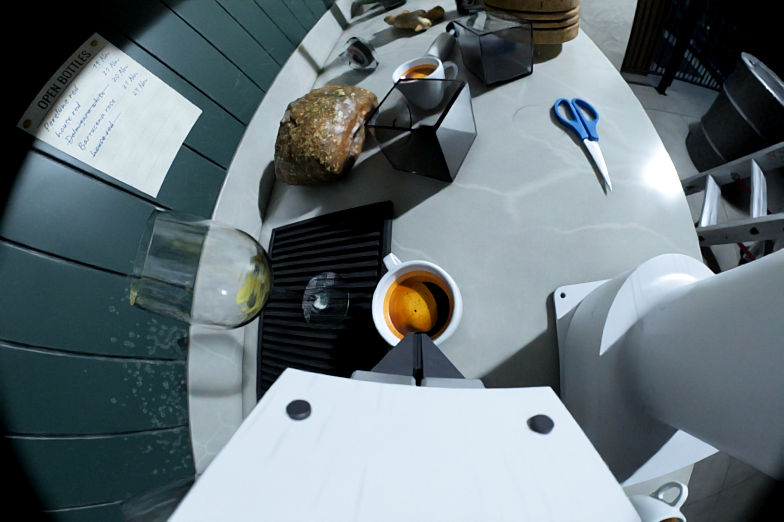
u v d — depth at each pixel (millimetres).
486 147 232
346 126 252
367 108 273
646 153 159
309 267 279
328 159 251
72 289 92
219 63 216
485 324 197
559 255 184
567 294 171
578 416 120
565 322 167
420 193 249
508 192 213
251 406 280
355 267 248
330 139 245
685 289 66
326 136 243
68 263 88
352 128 260
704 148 561
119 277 147
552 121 208
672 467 58
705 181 512
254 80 287
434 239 231
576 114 192
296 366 256
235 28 213
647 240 151
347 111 250
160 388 180
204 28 164
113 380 125
